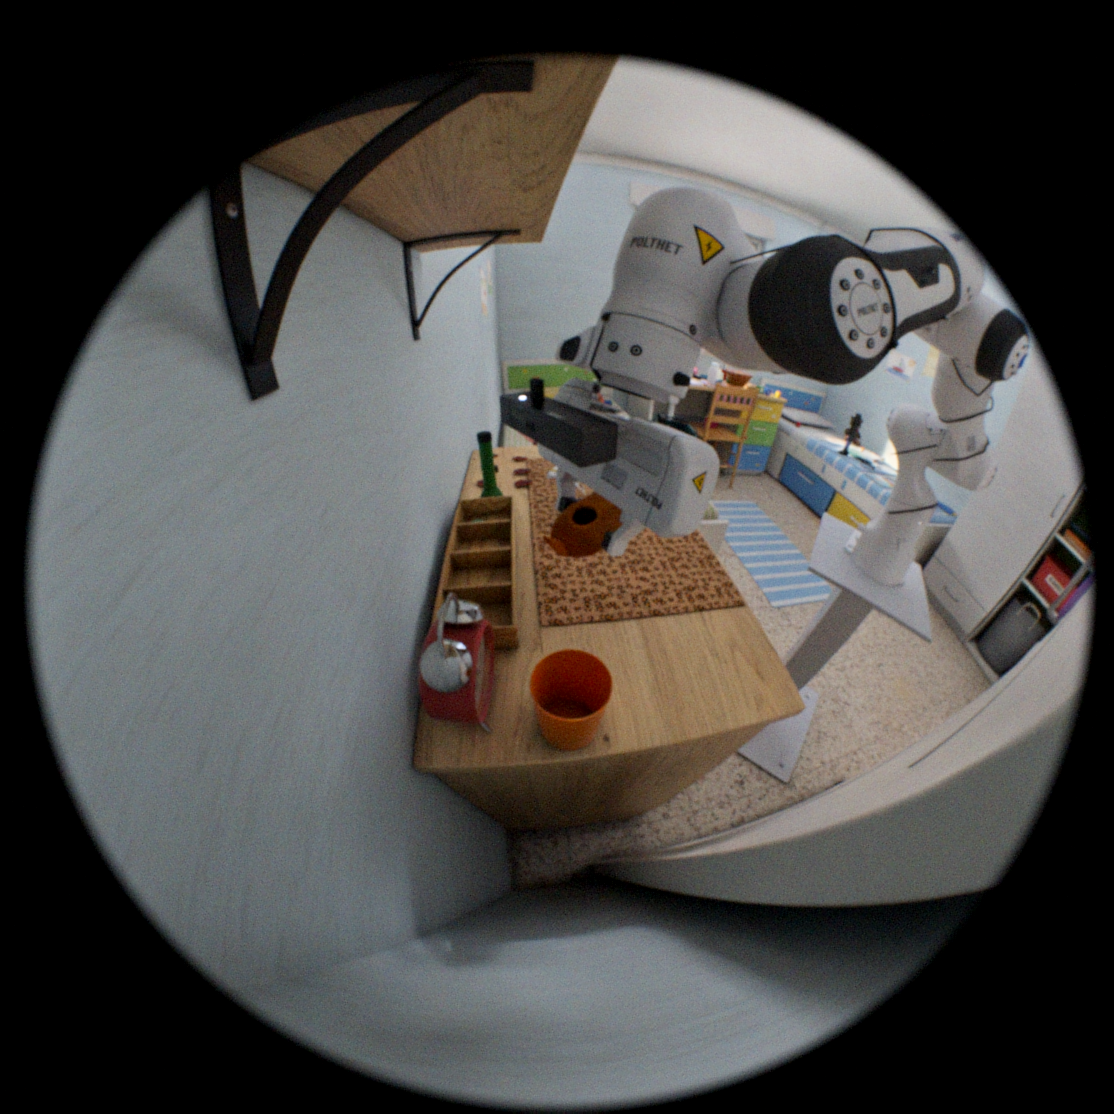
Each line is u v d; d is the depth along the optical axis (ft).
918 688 3.539
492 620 1.386
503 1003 0.260
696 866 0.578
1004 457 2.686
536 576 1.594
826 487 6.692
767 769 3.072
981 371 0.565
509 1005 0.254
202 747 0.260
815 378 0.517
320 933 0.318
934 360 4.283
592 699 1.058
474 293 2.863
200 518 0.302
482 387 3.713
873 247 0.471
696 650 1.288
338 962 0.313
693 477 0.693
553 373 7.884
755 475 8.731
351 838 0.534
